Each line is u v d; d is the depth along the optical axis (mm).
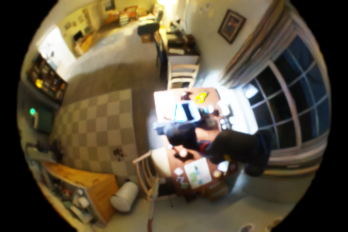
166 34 1586
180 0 1288
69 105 1459
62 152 926
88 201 295
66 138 1151
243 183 715
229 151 267
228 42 743
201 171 764
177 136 408
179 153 822
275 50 327
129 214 569
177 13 1774
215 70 1159
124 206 570
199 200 863
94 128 1421
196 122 944
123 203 592
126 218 463
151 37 2708
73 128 1298
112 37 2658
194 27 1298
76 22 1086
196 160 810
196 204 784
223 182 836
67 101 1480
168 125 520
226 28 684
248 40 421
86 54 2207
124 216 495
